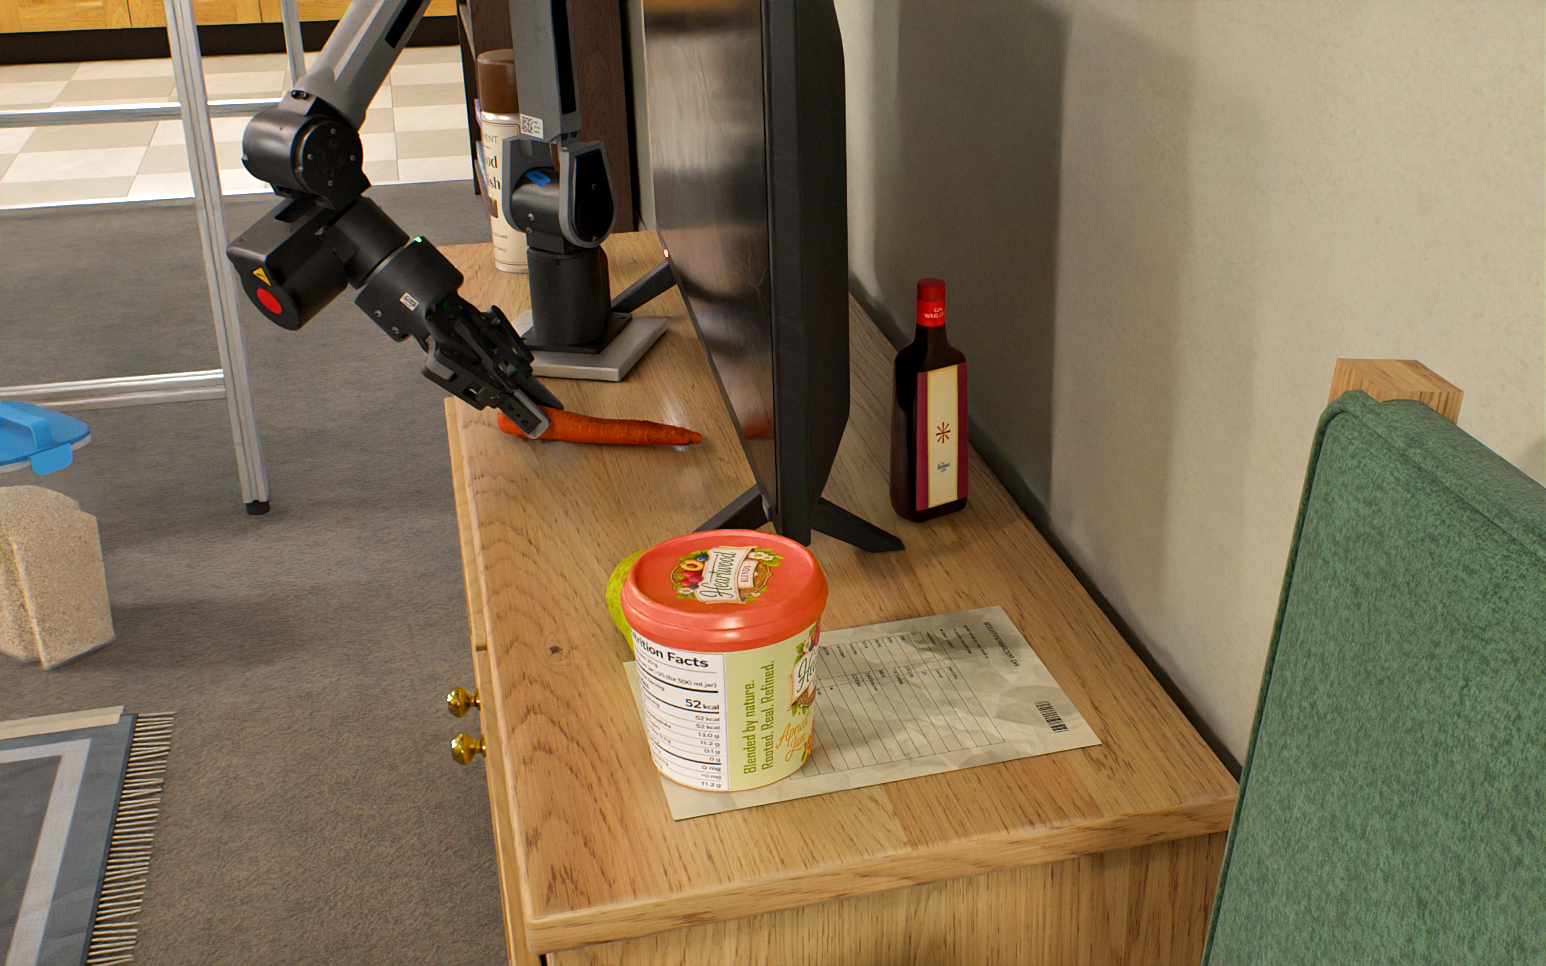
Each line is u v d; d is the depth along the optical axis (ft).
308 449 9.396
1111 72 3.751
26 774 6.586
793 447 3.722
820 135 3.574
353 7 4.531
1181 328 3.545
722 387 4.557
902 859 3.136
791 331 3.622
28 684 7.203
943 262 5.116
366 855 6.193
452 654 7.461
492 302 5.815
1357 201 2.828
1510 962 1.772
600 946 3.064
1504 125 2.427
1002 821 3.217
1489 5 2.430
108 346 10.777
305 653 7.455
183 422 9.710
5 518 7.192
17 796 6.458
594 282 5.280
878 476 4.591
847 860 3.110
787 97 3.437
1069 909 3.344
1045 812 3.244
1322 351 2.993
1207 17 3.279
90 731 6.856
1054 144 4.129
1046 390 4.371
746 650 3.148
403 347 10.821
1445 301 2.615
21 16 17.957
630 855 3.111
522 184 5.189
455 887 6.037
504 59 5.835
